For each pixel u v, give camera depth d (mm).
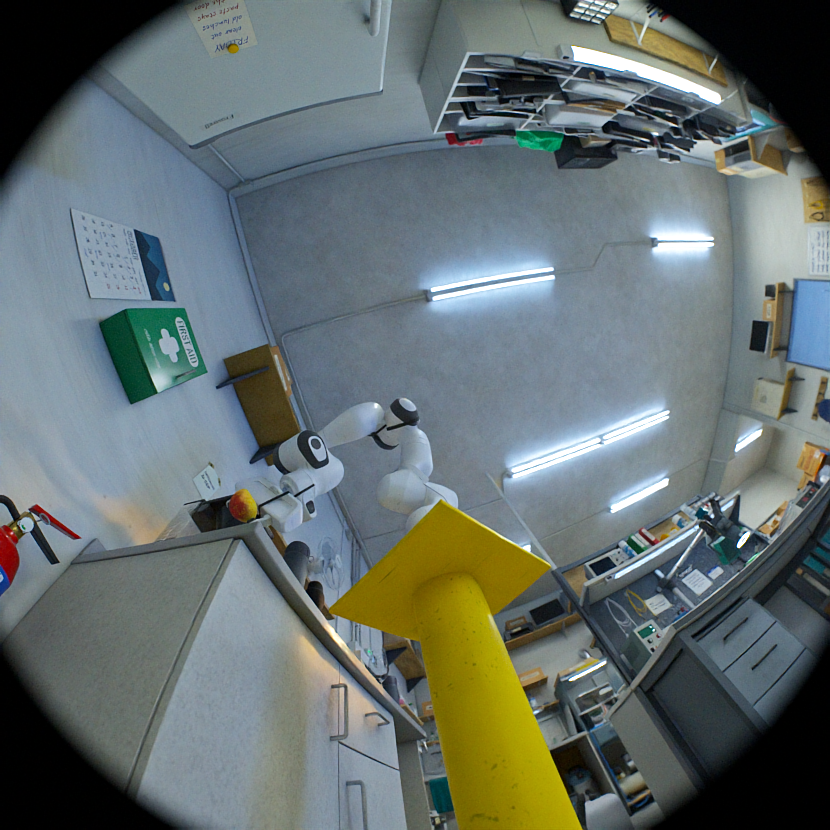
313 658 472
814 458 3016
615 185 2121
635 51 643
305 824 206
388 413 1024
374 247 2094
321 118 1220
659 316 2669
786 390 2218
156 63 251
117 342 631
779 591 939
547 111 1061
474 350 2501
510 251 2246
